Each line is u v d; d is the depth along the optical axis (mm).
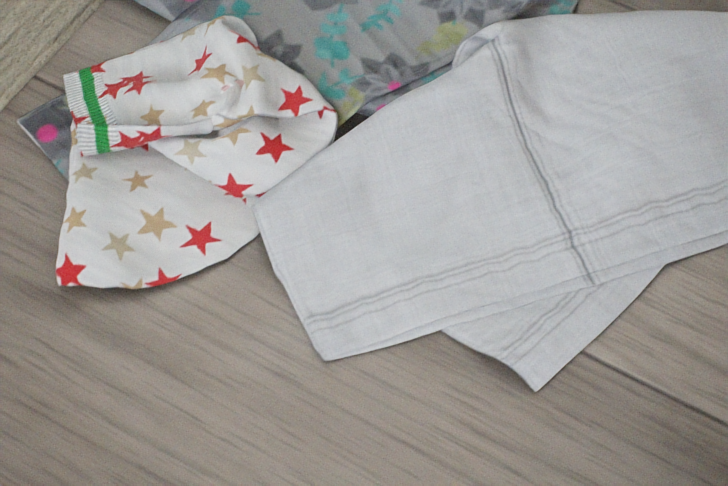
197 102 854
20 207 863
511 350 790
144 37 922
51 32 922
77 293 832
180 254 838
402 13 913
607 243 822
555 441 771
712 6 910
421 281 818
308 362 802
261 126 846
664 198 832
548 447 770
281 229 826
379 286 819
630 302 808
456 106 852
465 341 800
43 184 870
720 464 760
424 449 773
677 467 761
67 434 789
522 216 831
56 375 807
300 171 836
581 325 799
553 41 882
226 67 861
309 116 864
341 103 873
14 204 865
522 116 859
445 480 764
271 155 844
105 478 775
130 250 832
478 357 798
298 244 826
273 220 826
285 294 824
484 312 807
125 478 774
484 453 770
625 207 829
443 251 827
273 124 855
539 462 766
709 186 838
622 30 877
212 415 790
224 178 846
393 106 850
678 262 821
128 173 853
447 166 845
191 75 872
